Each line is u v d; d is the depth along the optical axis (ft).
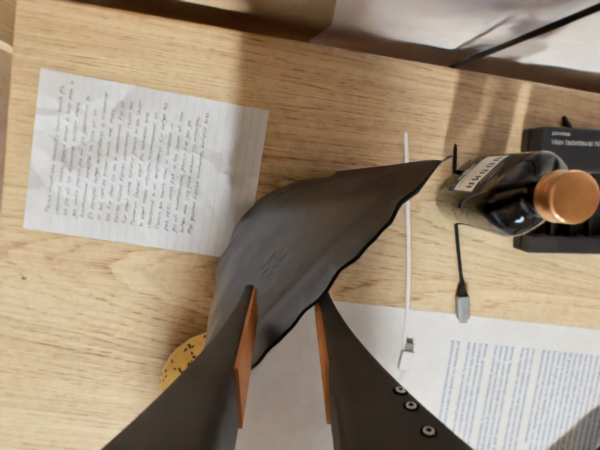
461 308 1.332
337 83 1.250
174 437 0.316
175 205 1.242
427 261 1.333
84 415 1.281
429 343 1.361
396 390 0.361
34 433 1.273
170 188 1.235
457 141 1.303
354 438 0.311
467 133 1.303
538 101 1.314
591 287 1.396
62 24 1.164
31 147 1.189
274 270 0.722
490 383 1.396
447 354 1.371
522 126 1.317
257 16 1.265
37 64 1.169
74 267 1.234
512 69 1.424
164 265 1.258
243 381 0.446
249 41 1.215
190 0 1.214
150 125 1.212
